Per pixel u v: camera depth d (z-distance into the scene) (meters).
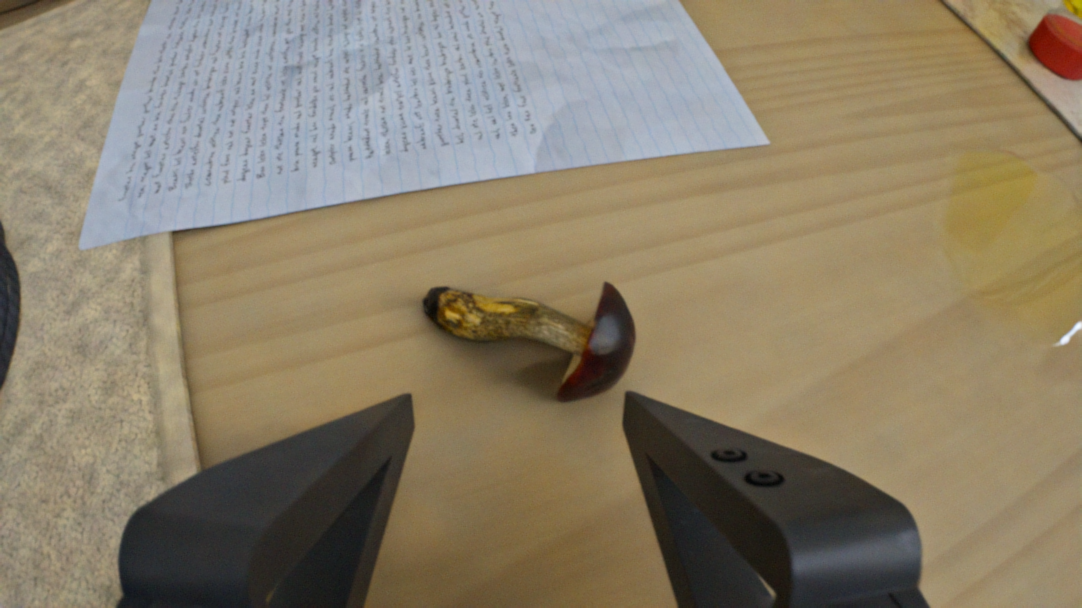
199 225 0.208
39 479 0.157
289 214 0.215
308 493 0.084
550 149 0.234
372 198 0.220
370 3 0.283
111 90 0.247
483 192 0.223
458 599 0.153
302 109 0.242
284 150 0.230
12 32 0.278
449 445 0.175
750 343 0.195
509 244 0.211
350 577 0.104
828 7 0.302
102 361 0.178
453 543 0.161
